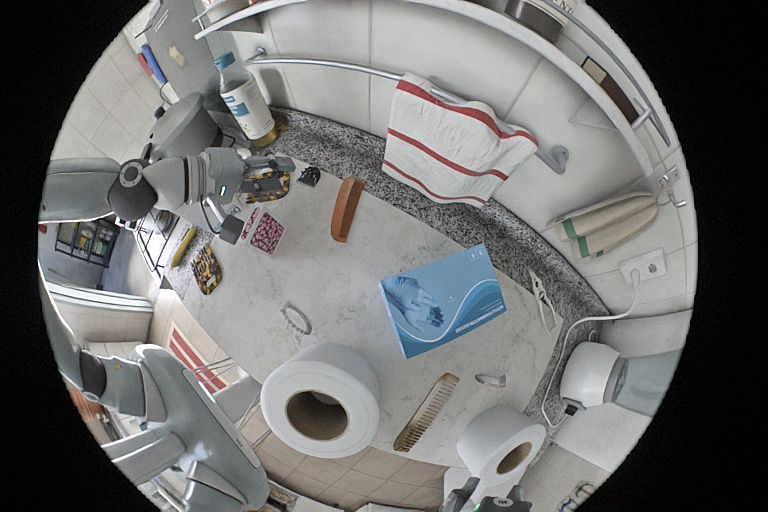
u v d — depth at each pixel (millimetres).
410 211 353
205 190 175
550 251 285
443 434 248
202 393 240
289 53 212
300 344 294
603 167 106
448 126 173
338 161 381
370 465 856
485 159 176
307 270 324
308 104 335
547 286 317
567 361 260
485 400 263
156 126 214
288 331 299
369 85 237
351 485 785
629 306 166
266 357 286
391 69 194
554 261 294
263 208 252
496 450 150
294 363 193
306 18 137
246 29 137
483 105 146
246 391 652
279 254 331
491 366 280
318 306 310
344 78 240
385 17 118
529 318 300
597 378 149
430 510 628
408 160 266
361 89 251
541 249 299
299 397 225
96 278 981
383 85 227
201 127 299
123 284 1125
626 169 73
